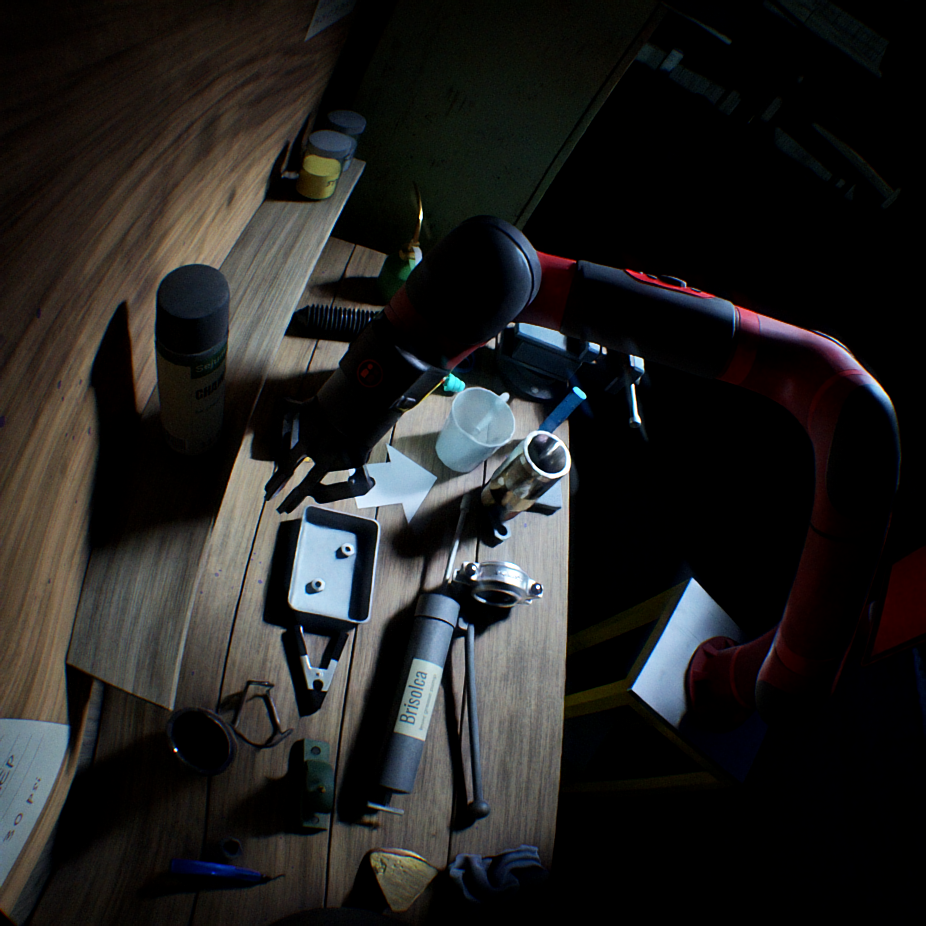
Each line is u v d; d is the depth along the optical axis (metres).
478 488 0.910
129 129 0.241
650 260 2.536
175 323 0.358
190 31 0.246
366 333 0.449
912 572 0.657
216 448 0.533
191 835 0.469
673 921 1.367
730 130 1.892
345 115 0.764
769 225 2.312
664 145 2.376
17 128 0.157
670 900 1.412
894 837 1.927
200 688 0.586
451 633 0.723
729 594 2.266
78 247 0.248
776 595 2.394
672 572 2.193
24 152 0.164
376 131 0.961
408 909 0.521
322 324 0.907
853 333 2.879
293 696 0.635
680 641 1.002
